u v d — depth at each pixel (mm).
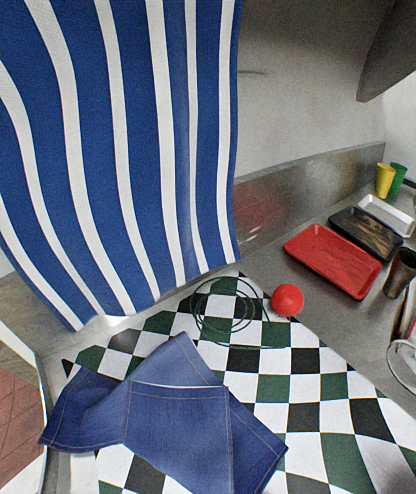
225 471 221
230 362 391
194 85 158
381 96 708
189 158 193
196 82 157
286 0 316
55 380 348
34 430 887
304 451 250
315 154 605
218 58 152
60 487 236
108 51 110
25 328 329
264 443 258
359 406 285
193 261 269
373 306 442
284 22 334
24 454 829
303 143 560
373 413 274
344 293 483
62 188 144
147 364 367
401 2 469
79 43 98
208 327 443
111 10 101
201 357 394
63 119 118
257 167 511
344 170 708
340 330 414
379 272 488
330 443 253
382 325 399
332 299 475
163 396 338
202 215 246
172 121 155
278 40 350
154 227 207
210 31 133
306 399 317
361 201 751
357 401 292
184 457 249
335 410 289
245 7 285
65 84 105
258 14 302
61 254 176
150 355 382
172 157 171
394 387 298
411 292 449
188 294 517
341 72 500
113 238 188
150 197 189
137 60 122
